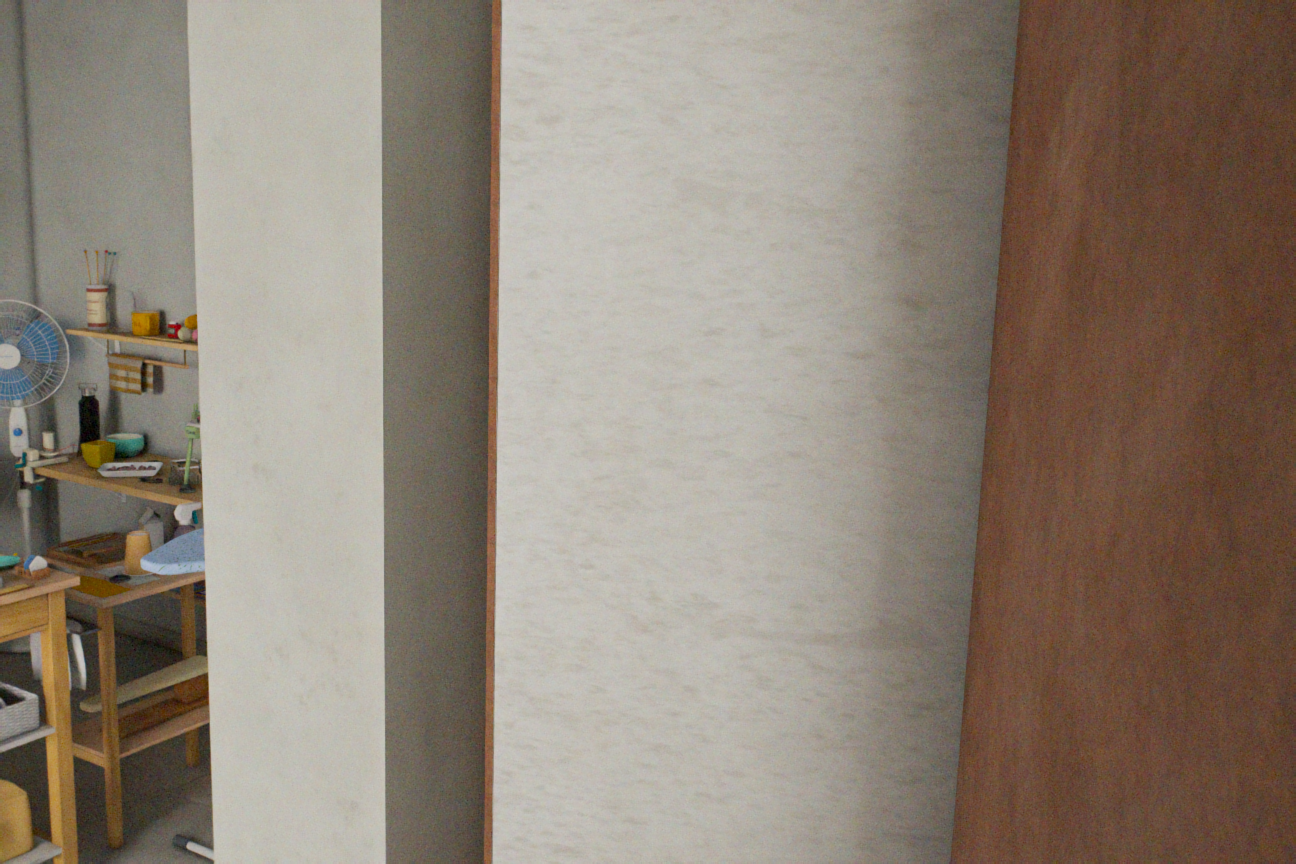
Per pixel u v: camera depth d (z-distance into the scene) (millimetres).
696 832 581
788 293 530
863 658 548
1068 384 358
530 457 571
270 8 1002
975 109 500
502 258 559
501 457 575
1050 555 370
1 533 5310
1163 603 259
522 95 544
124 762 4141
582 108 539
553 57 538
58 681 3261
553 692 588
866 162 513
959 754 528
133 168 4884
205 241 1078
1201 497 239
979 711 483
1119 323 306
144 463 4775
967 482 524
